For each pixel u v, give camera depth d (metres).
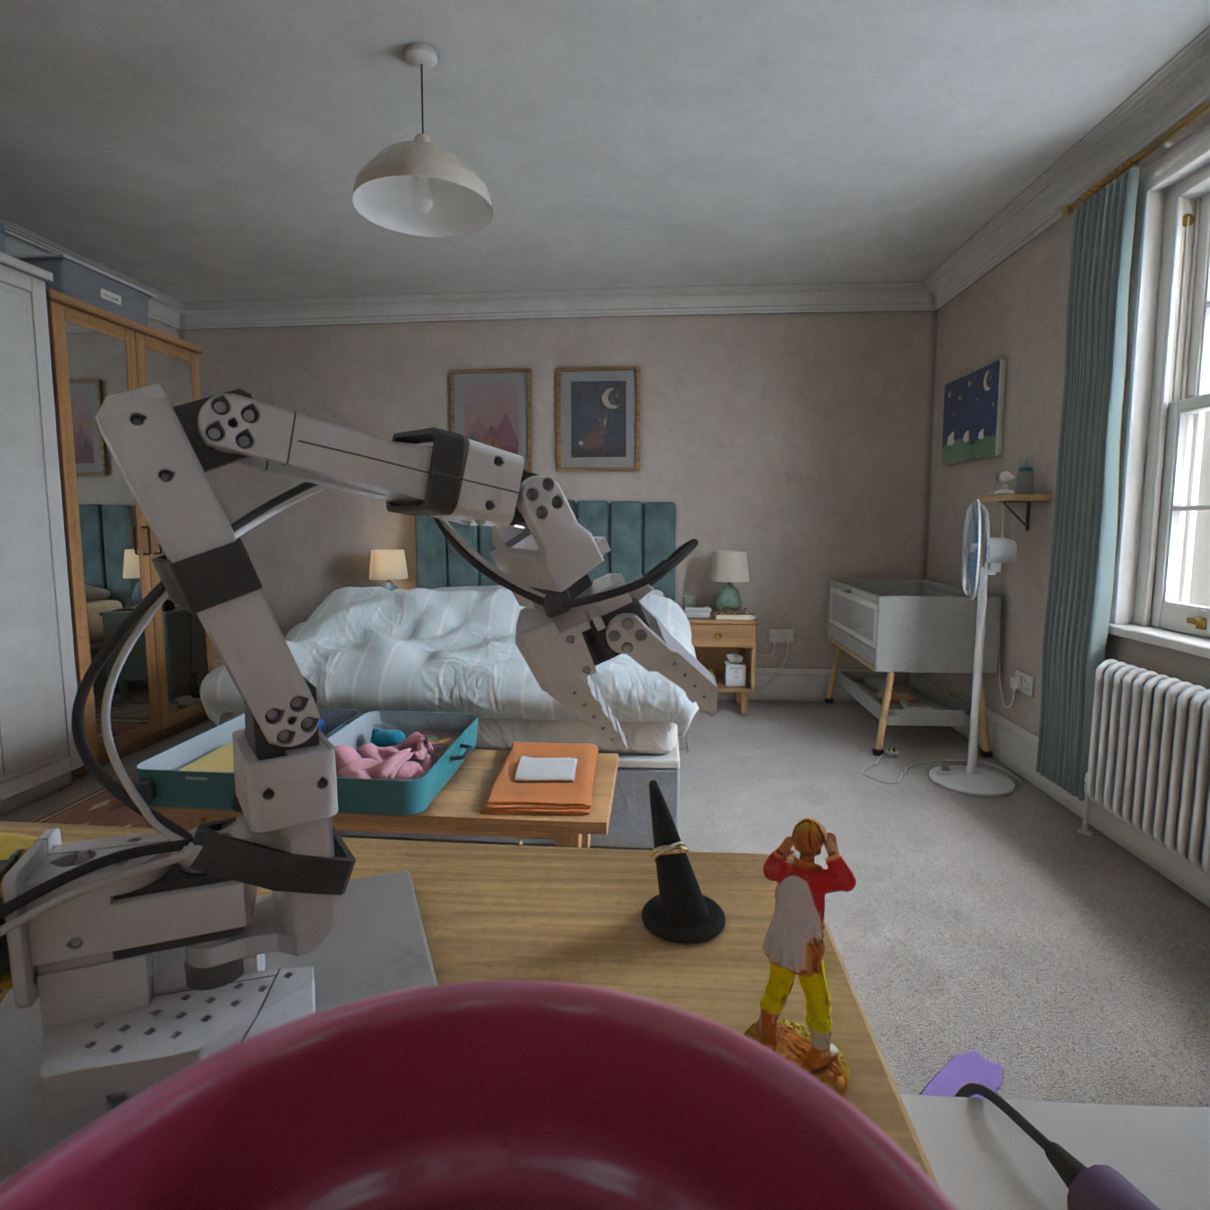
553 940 0.350
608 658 0.371
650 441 4.155
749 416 4.096
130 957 0.261
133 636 0.284
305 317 4.219
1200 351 2.179
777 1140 0.109
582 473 4.206
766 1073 0.111
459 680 2.133
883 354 4.001
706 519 4.177
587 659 0.366
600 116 2.246
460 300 4.070
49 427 2.676
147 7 1.745
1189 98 2.030
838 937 1.817
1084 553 2.435
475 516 0.310
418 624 2.751
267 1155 0.116
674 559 0.345
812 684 4.208
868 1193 0.095
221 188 2.717
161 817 0.273
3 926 0.235
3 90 2.070
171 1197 0.106
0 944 0.246
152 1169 0.103
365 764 1.669
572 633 0.359
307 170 2.583
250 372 4.300
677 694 2.071
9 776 2.521
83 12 1.755
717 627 3.828
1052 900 1.985
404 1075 0.127
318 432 0.267
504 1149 0.130
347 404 4.274
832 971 0.325
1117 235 2.260
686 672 0.383
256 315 4.236
